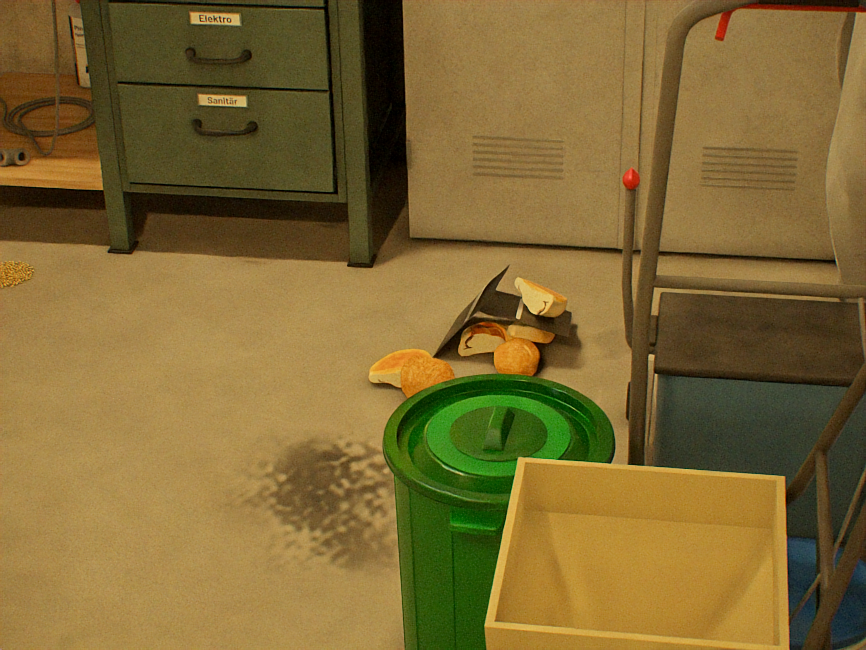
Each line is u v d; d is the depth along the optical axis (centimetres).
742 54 331.5
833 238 262.4
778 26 327.6
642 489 206.5
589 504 208.8
